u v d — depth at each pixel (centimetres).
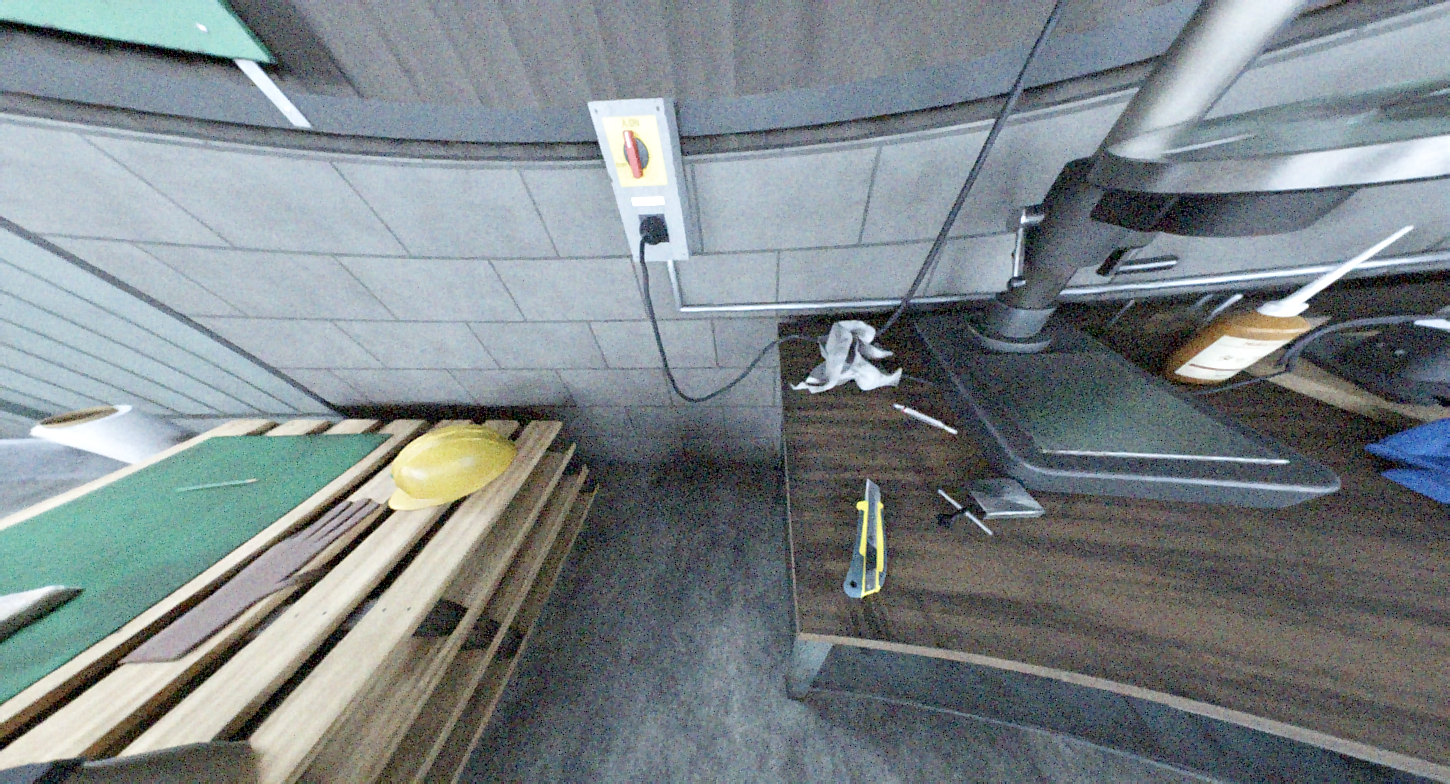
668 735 89.6
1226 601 39.6
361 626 75.3
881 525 44.6
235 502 102.2
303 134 87.7
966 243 81.0
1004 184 73.2
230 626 79.1
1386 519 46.1
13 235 125.6
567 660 102.5
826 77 72.1
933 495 48.8
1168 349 70.4
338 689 68.4
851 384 68.8
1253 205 37.4
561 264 91.3
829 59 70.6
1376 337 60.6
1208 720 78.5
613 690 96.6
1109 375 57.3
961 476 51.0
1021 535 44.2
